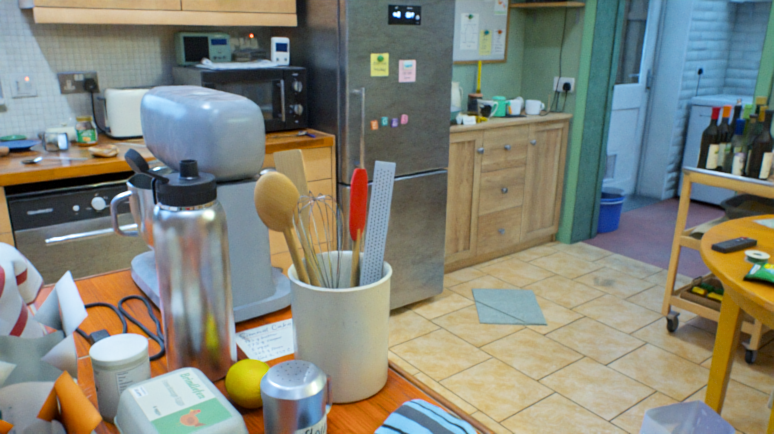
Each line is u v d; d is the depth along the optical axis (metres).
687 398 2.358
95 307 1.019
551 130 3.733
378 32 2.511
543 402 2.318
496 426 2.174
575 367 2.560
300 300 0.739
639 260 3.758
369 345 0.753
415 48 2.649
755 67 5.019
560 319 2.981
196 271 0.753
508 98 4.069
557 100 3.879
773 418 1.547
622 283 3.414
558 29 3.798
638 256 3.824
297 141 2.467
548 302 3.164
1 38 2.284
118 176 2.222
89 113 2.532
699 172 2.513
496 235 3.651
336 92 2.549
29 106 2.395
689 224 4.469
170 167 1.057
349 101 2.509
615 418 2.228
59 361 0.603
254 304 0.968
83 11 2.138
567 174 3.937
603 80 3.780
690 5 4.618
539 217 3.880
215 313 0.783
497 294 3.212
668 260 3.764
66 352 0.600
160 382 0.683
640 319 2.993
